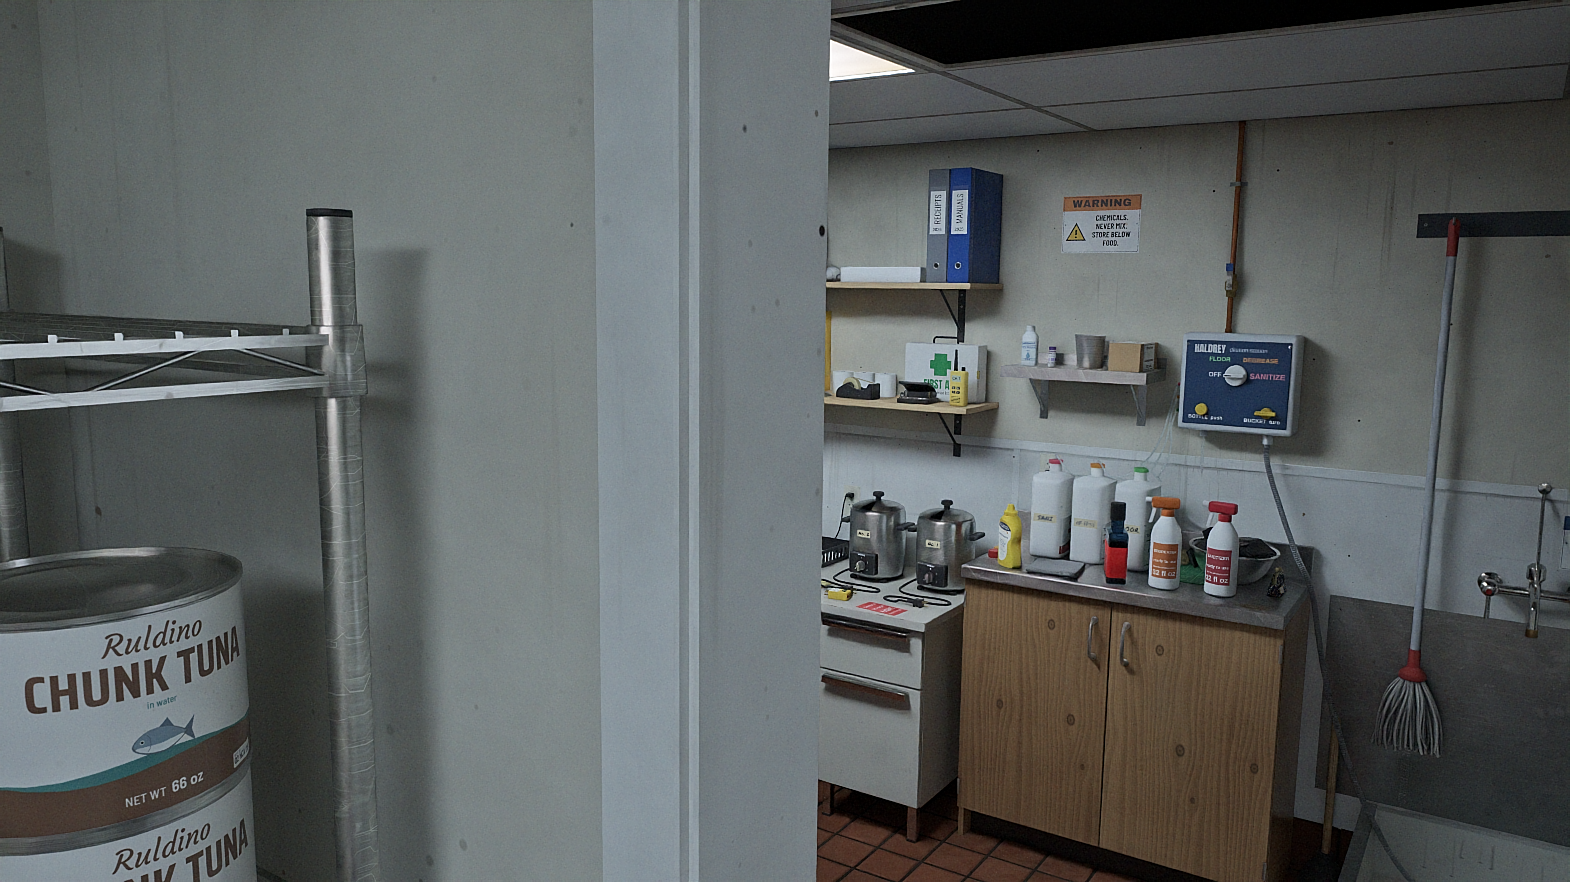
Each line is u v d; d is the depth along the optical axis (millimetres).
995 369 3789
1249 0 1931
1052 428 3699
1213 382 3286
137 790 557
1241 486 3387
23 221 898
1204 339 3290
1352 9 1985
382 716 739
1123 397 3557
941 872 3346
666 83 536
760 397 607
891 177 3928
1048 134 3588
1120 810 3247
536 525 637
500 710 672
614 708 601
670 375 555
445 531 682
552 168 600
